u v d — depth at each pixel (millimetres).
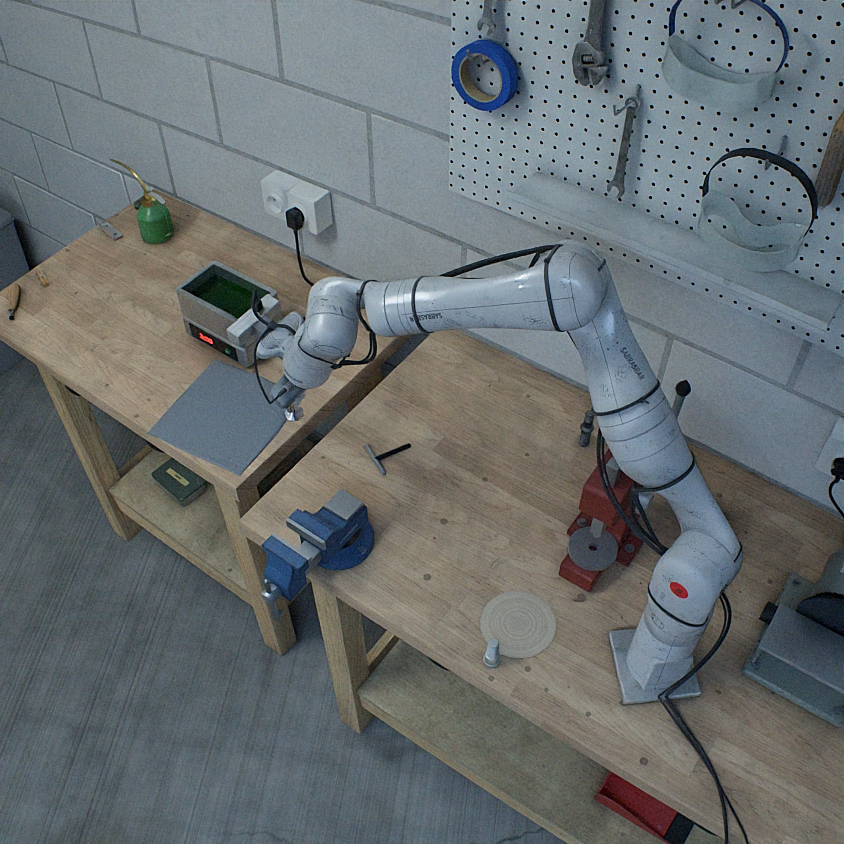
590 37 1204
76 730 2192
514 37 1303
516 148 1444
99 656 2338
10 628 2389
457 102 1454
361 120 1653
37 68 2232
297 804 2076
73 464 2789
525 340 1777
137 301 1950
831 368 1364
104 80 2079
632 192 1361
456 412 1720
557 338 1717
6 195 2877
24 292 1981
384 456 1639
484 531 1535
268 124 1822
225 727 2208
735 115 1169
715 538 1112
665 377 1606
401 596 1450
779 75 1092
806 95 1086
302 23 1577
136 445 2842
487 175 1522
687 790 1224
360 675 1988
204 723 2215
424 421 1705
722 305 1424
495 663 1360
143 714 2228
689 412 1624
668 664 1256
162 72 1920
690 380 1572
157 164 2180
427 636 1401
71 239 2770
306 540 1448
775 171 1186
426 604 1440
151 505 2366
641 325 1564
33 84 2298
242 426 1698
